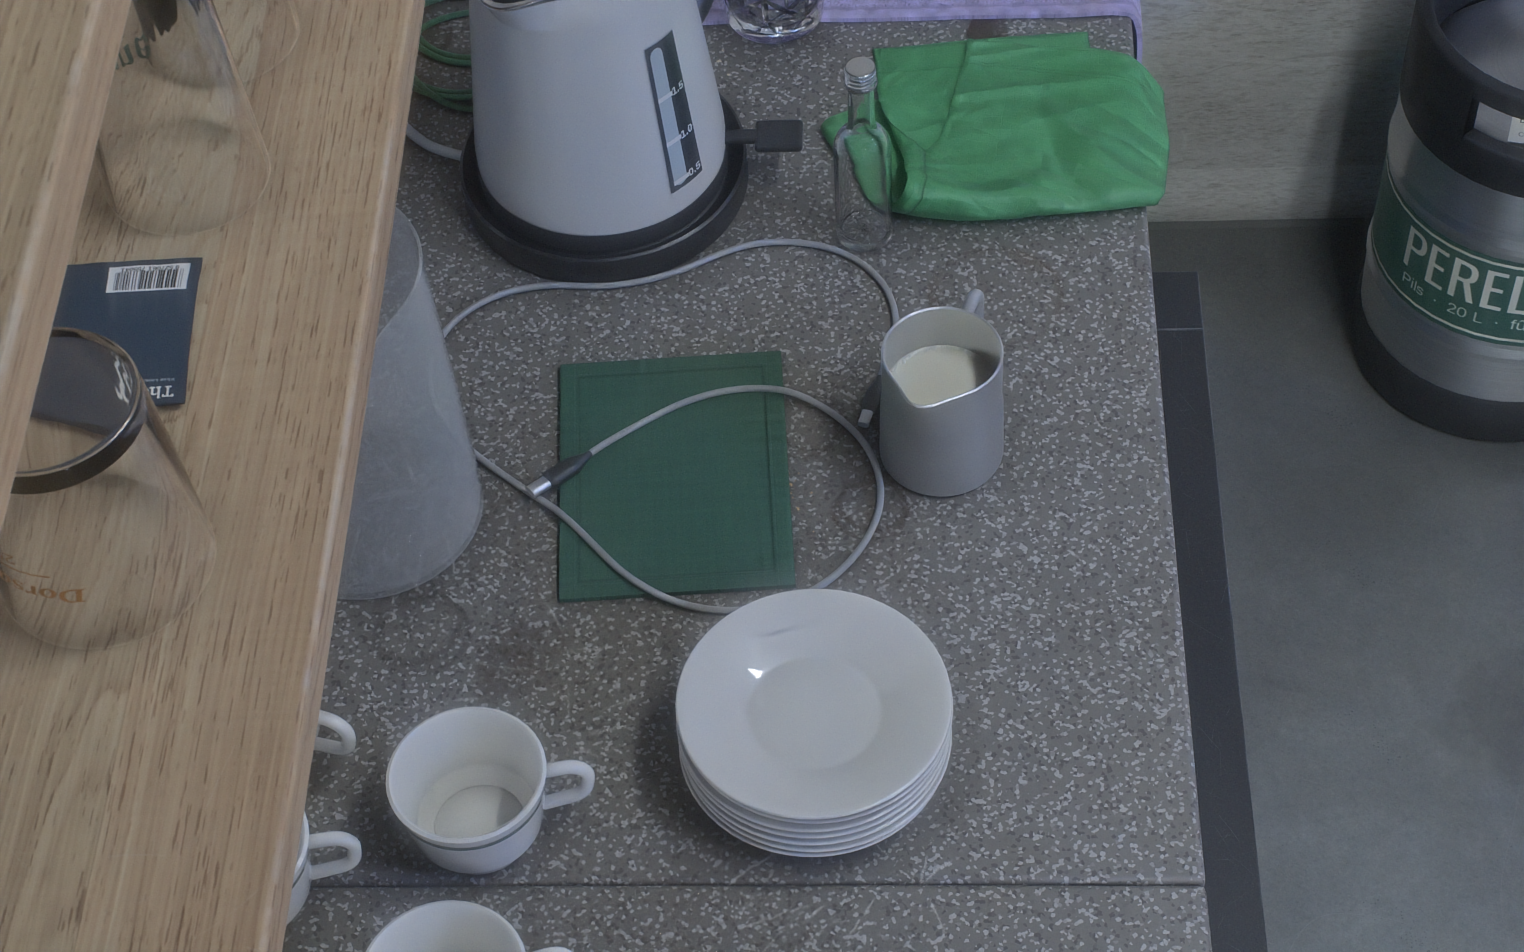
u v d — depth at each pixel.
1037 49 1.737
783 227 1.659
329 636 0.919
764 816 1.348
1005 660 1.452
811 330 1.605
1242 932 1.402
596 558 1.503
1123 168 1.665
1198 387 1.629
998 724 1.427
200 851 0.850
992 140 1.684
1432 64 2.387
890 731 1.371
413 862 1.393
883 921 1.358
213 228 1.018
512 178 1.606
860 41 1.757
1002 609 1.473
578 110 1.546
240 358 0.977
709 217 1.635
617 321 1.618
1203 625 1.522
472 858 1.349
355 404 0.966
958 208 1.638
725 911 1.366
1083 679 1.442
